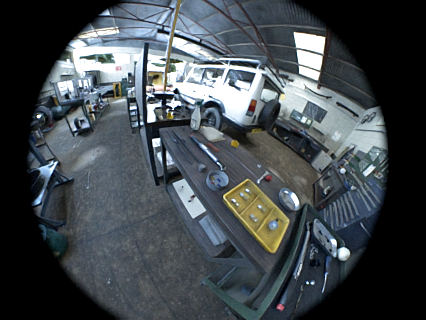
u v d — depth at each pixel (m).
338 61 0.943
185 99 3.396
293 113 3.838
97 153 1.351
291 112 3.924
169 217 1.033
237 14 1.405
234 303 0.190
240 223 0.349
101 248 0.537
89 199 0.807
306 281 0.166
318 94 2.549
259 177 0.583
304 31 0.952
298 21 0.794
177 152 0.581
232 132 3.391
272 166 2.383
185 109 1.171
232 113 2.043
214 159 0.575
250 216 0.366
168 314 0.325
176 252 0.777
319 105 2.771
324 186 2.283
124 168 1.331
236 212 0.347
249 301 0.183
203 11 1.549
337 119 2.316
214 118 2.612
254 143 3.176
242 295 0.332
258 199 0.450
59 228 0.400
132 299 0.334
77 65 2.152
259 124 2.220
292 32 1.200
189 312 0.371
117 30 1.900
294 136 4.155
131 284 0.429
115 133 1.916
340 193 1.026
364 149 1.050
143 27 2.265
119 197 0.999
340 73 1.219
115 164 1.326
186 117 0.948
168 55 1.346
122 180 1.179
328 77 1.757
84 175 0.979
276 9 0.791
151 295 0.416
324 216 1.019
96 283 0.295
